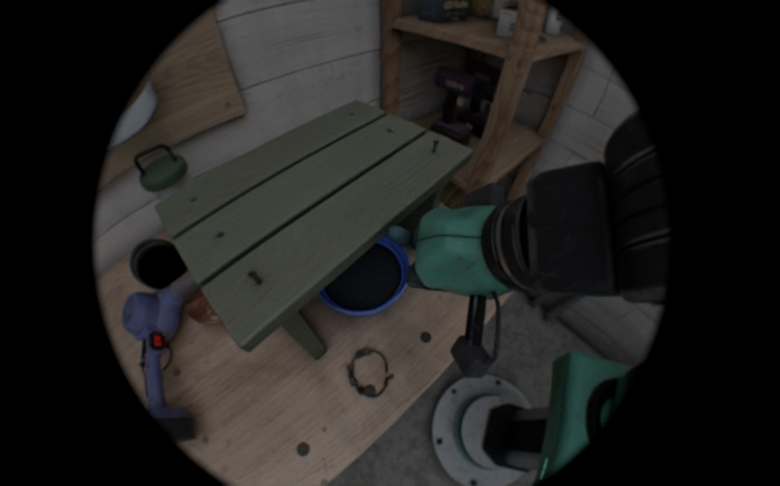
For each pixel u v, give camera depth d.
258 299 0.212
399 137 0.363
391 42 0.605
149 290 0.450
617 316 1.012
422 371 0.374
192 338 0.398
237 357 0.383
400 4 0.547
